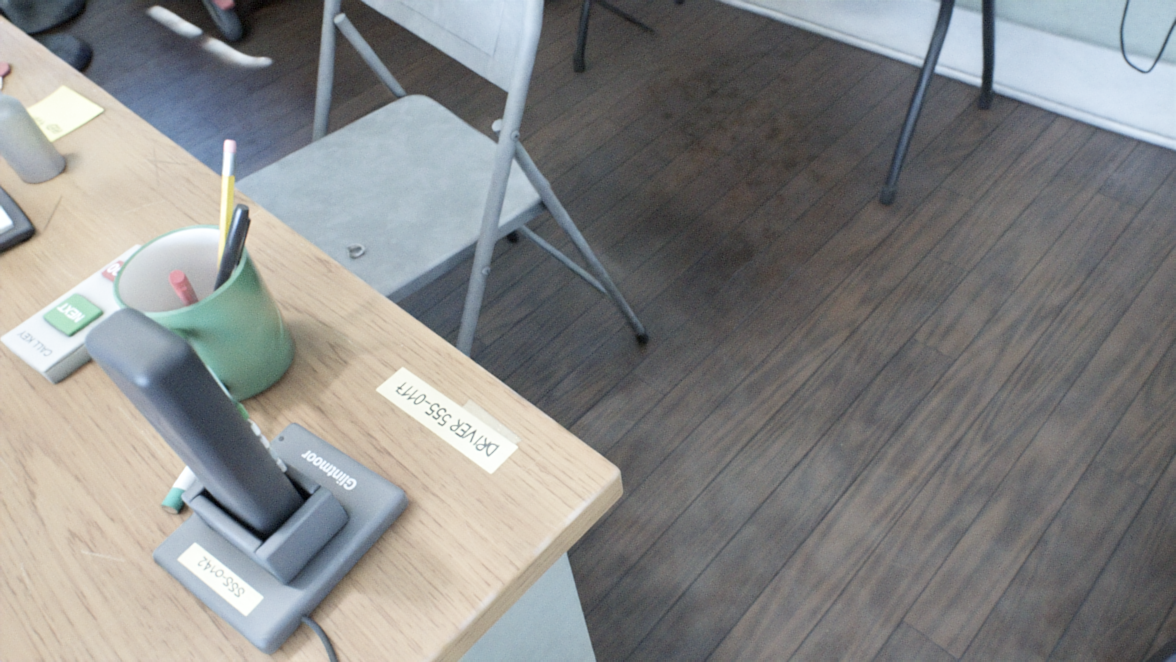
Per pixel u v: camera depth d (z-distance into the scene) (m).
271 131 2.129
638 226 1.761
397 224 1.177
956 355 1.460
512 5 0.977
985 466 1.316
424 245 1.142
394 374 0.575
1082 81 1.792
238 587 0.461
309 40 2.413
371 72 2.267
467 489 0.510
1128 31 1.692
